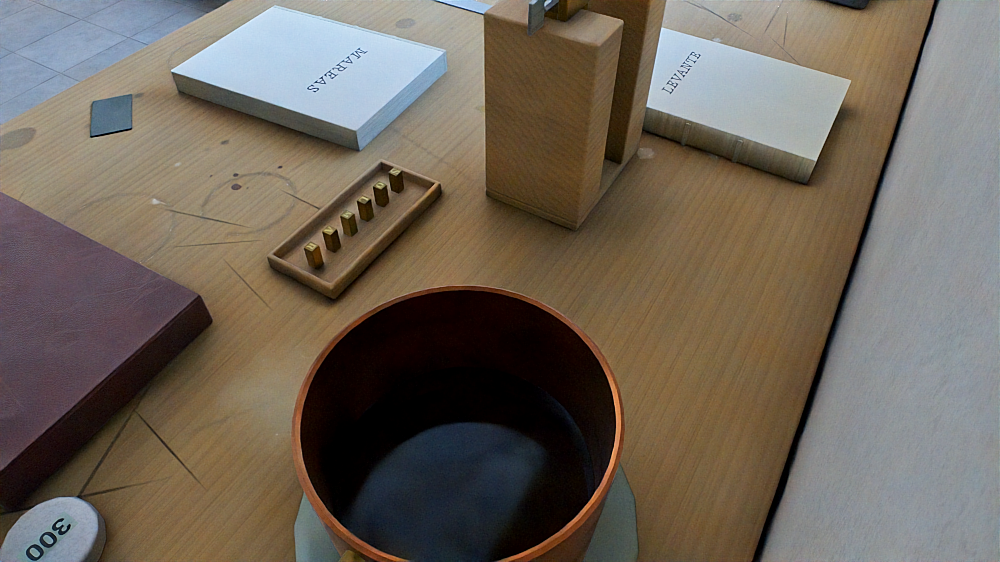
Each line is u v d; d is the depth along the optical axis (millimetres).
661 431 385
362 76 601
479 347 297
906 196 392
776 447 378
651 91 587
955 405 166
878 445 220
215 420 388
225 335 430
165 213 509
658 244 489
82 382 371
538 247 486
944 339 199
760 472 368
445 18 723
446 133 580
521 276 466
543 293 456
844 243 491
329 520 205
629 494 305
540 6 387
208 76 601
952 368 181
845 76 650
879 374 264
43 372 375
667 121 564
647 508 354
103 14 2652
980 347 167
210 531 344
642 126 546
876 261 399
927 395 192
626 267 473
